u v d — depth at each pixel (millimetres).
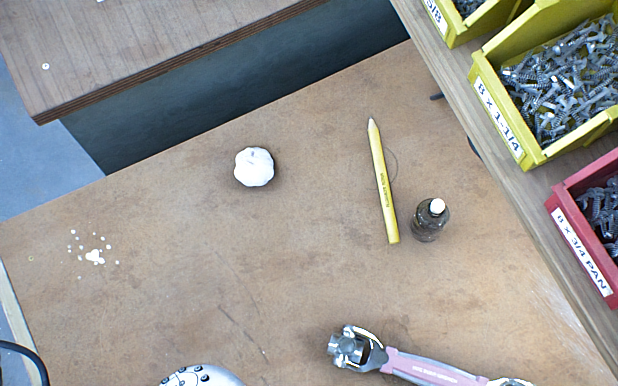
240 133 972
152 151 1125
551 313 907
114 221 940
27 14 906
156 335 901
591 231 552
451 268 922
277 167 959
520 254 927
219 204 946
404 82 990
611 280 543
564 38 617
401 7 646
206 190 951
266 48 1001
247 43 966
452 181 953
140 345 898
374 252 928
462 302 911
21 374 1775
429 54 632
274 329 902
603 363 891
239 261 925
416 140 968
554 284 917
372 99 984
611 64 609
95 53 892
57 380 888
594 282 572
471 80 618
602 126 565
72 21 903
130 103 968
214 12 907
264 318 906
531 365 891
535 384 885
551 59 624
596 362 892
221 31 900
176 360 893
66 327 905
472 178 954
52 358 895
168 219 940
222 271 922
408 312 908
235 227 937
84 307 911
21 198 1891
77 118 943
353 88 988
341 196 948
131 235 935
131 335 901
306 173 956
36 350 899
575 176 553
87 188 952
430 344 897
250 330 902
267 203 946
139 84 936
